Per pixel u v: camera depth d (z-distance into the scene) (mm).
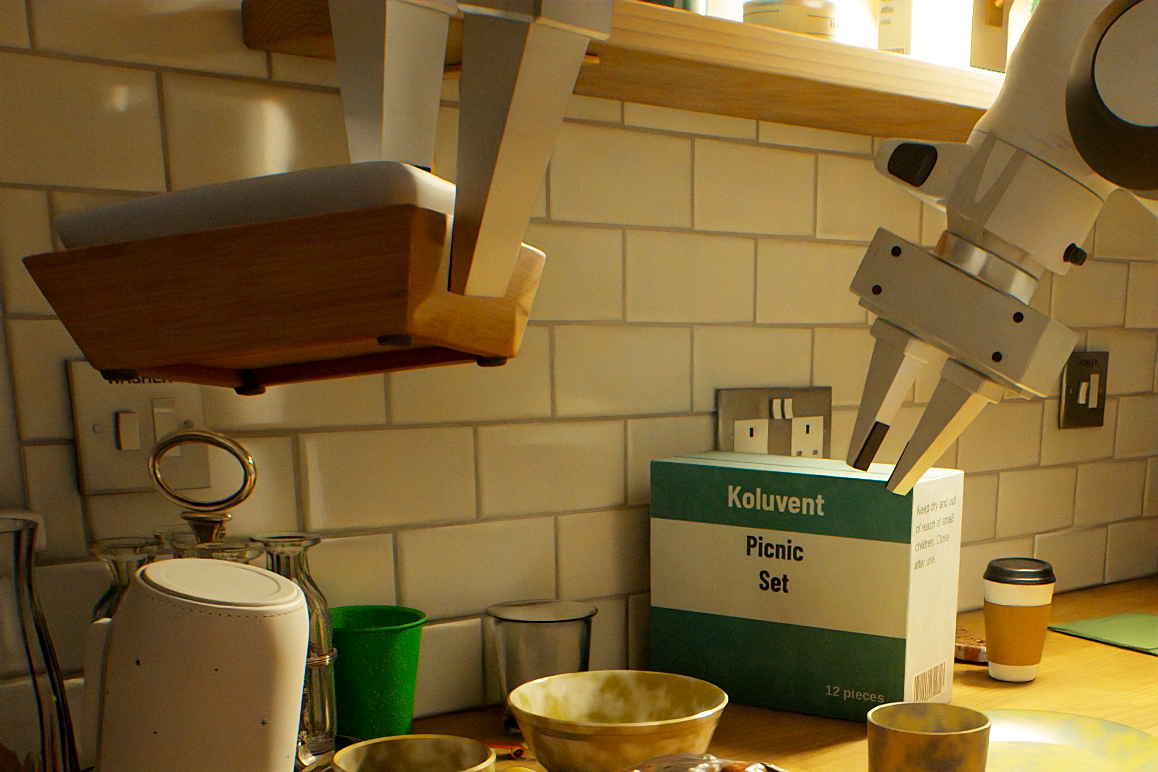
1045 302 1728
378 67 449
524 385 1252
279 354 506
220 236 442
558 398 1278
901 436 1601
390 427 1174
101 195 989
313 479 1136
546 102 441
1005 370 907
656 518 1321
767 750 1203
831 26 1185
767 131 1378
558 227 1242
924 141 916
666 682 1138
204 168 1030
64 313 459
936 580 1290
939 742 894
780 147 1396
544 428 1275
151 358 462
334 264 441
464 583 1251
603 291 1288
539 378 1261
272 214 446
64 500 1012
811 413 1482
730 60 1036
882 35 1293
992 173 884
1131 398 1896
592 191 1257
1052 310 1741
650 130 1288
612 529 1350
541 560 1302
